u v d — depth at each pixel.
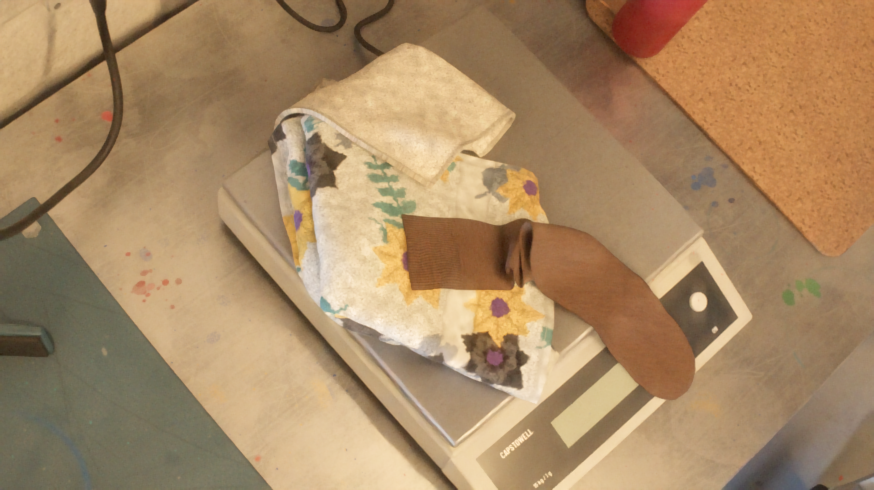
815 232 1.057
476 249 0.892
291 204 0.905
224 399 0.925
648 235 0.947
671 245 0.947
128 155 0.992
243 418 0.921
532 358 0.873
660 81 1.094
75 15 0.974
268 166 0.922
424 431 0.881
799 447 1.935
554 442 0.904
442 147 0.907
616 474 0.947
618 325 0.922
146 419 0.897
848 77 1.131
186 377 0.927
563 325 0.907
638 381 0.933
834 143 1.098
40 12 0.932
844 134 1.104
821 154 1.091
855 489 1.703
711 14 1.134
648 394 0.939
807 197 1.070
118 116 0.934
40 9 0.930
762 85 1.111
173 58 1.034
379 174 0.896
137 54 1.031
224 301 0.956
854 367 2.008
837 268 1.051
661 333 0.942
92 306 0.925
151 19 1.074
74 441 0.881
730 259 1.038
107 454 0.882
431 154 0.907
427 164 0.909
